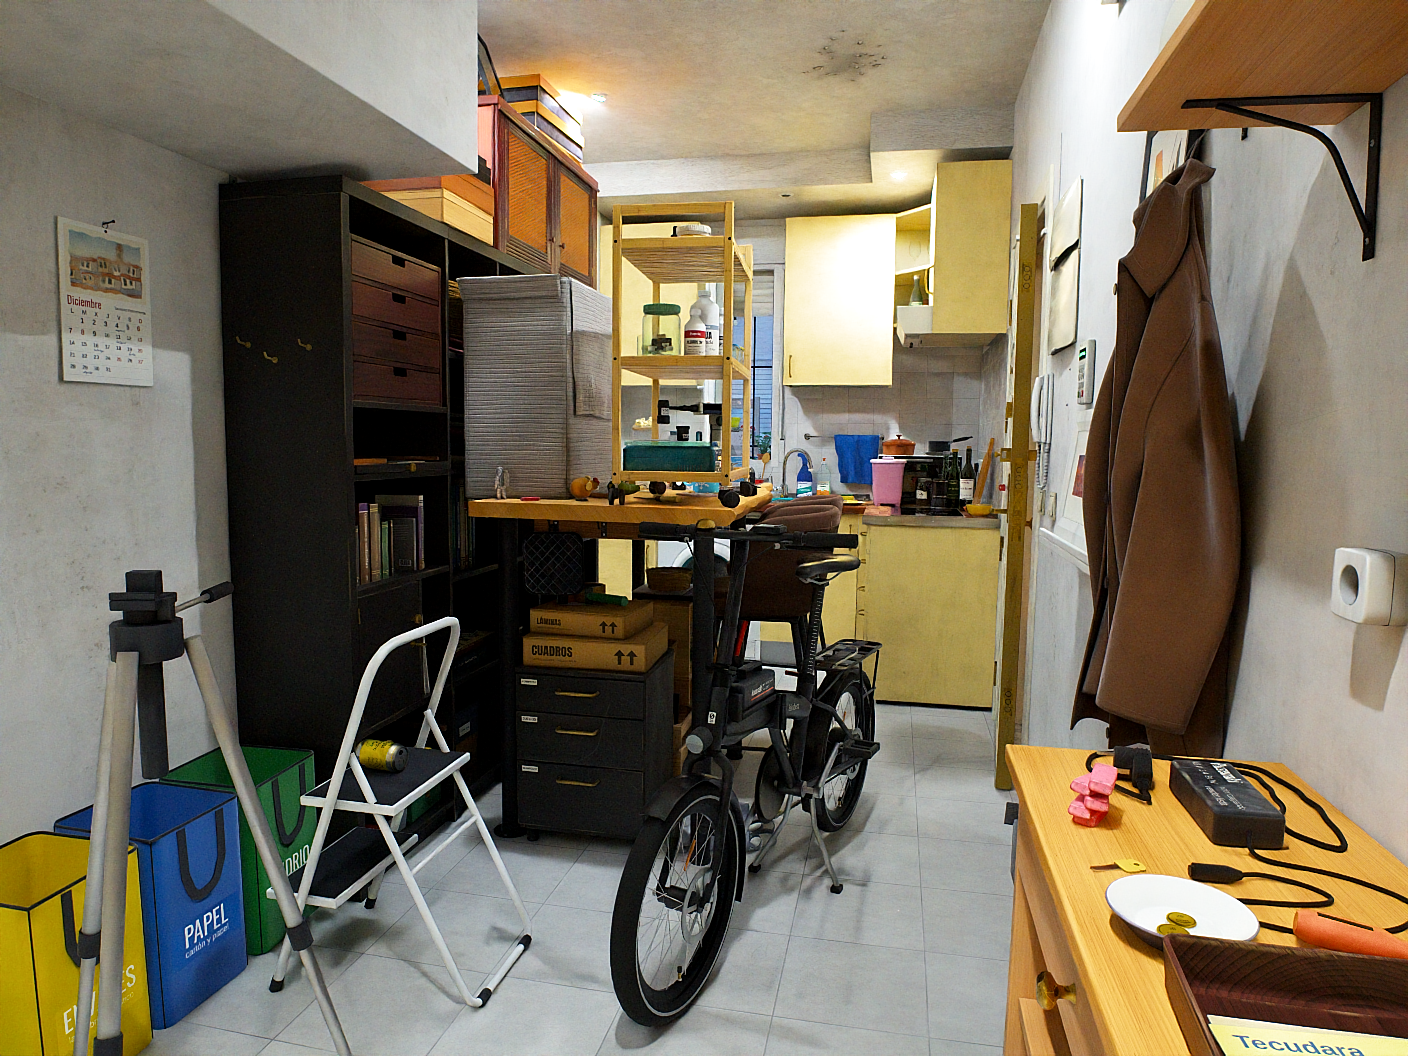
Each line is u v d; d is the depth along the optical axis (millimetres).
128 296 1990
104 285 1926
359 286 2282
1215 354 1166
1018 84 3676
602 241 5175
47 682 1831
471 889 2438
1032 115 3358
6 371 1721
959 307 4032
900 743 3682
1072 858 818
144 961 1753
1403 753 821
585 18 3151
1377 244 894
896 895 2432
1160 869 795
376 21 1823
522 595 3521
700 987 1956
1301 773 1029
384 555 2494
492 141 3008
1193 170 1230
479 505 2628
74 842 1774
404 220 2462
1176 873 788
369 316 2332
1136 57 1857
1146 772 977
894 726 3904
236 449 2302
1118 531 1313
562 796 2666
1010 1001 1144
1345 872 785
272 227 2220
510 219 3145
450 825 2845
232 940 1991
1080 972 663
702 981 1967
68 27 1448
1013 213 3873
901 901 2399
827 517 2831
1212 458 1156
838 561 2527
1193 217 1249
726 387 2441
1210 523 1203
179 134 1985
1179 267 1244
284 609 2316
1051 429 2789
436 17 2059
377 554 2451
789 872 2561
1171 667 1224
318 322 2217
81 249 1864
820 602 2524
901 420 5244
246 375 2276
